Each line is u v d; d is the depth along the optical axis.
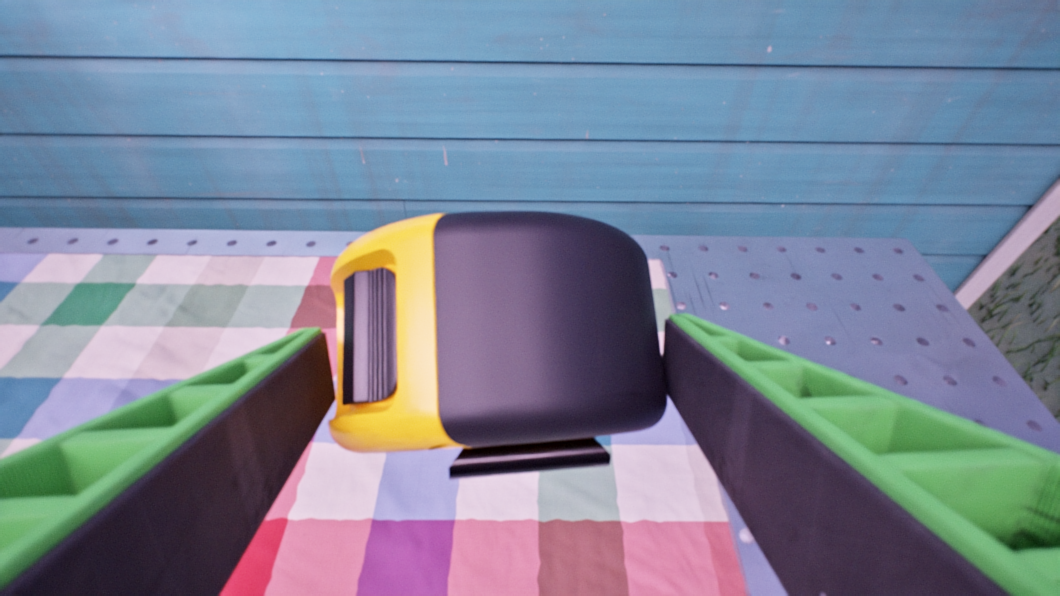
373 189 0.871
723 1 0.658
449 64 0.720
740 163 0.836
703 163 0.836
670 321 0.104
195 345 0.513
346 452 0.434
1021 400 0.482
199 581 0.059
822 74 0.731
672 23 0.678
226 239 0.631
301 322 0.537
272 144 0.809
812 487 0.055
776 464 0.063
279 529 0.389
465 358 0.079
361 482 0.416
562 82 0.736
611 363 0.085
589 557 0.378
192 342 0.516
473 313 0.081
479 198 0.886
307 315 0.544
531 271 0.084
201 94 0.746
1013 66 0.722
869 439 0.063
